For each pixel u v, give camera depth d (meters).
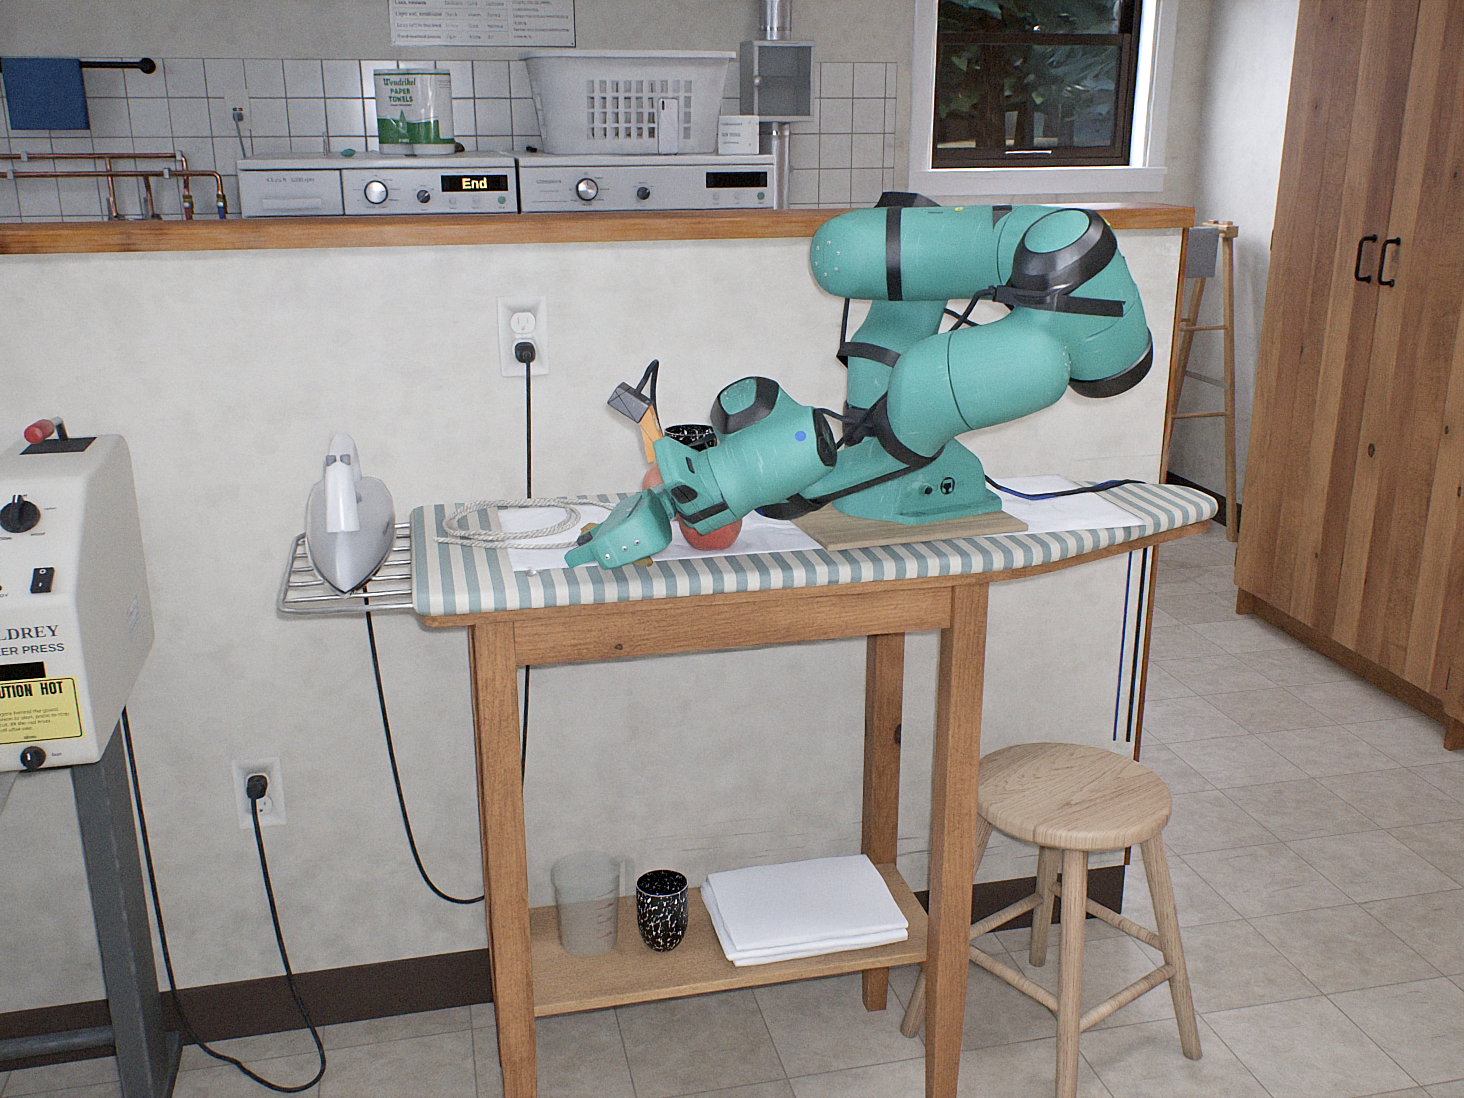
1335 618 3.544
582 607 1.604
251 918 2.140
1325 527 3.557
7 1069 2.117
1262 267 4.540
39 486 1.564
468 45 4.221
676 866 2.283
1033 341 1.424
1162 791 2.013
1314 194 3.509
